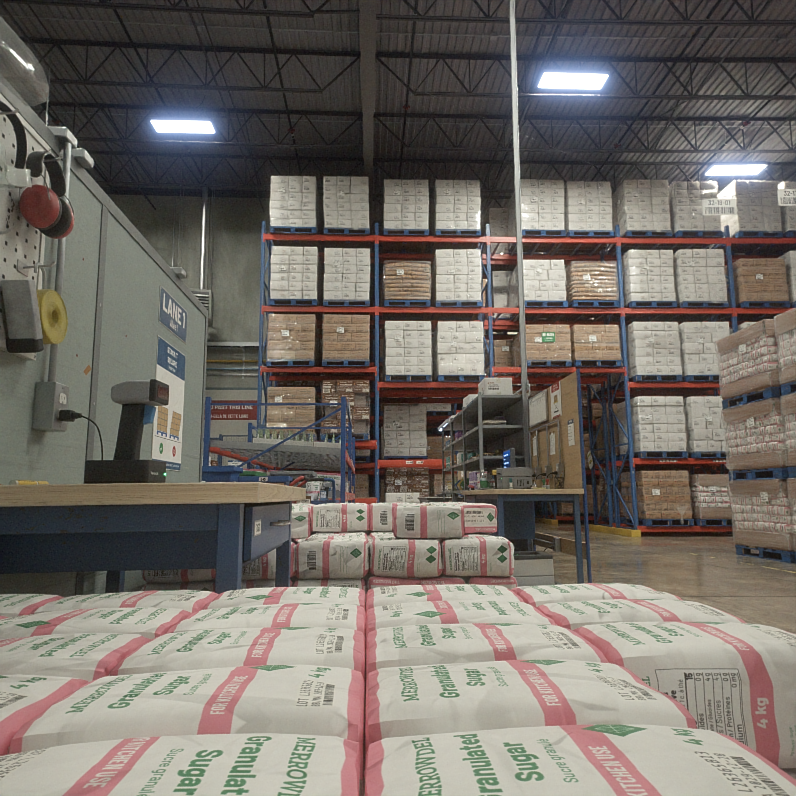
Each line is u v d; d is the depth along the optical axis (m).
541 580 4.911
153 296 2.379
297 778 0.346
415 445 14.681
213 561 1.248
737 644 0.641
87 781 0.337
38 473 1.561
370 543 2.157
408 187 14.275
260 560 2.016
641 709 0.458
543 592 0.971
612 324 15.067
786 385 8.355
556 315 14.628
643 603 0.858
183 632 0.710
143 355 2.272
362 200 14.100
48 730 0.436
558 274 14.088
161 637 0.687
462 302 13.896
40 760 0.369
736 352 9.417
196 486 1.142
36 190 1.429
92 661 0.604
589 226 14.302
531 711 0.451
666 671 0.611
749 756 0.371
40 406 1.539
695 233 14.452
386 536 2.299
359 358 13.544
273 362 13.572
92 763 0.359
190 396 2.863
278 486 1.387
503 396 6.601
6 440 1.426
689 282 14.188
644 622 0.738
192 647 0.628
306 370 13.522
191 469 2.881
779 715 0.608
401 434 14.708
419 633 0.676
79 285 1.779
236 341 16.080
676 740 0.386
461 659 0.606
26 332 1.384
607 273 14.134
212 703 0.459
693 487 13.681
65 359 1.696
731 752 0.374
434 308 13.873
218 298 16.229
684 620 0.784
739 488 9.333
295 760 0.365
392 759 0.374
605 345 13.872
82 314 1.796
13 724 0.449
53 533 1.155
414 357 13.610
